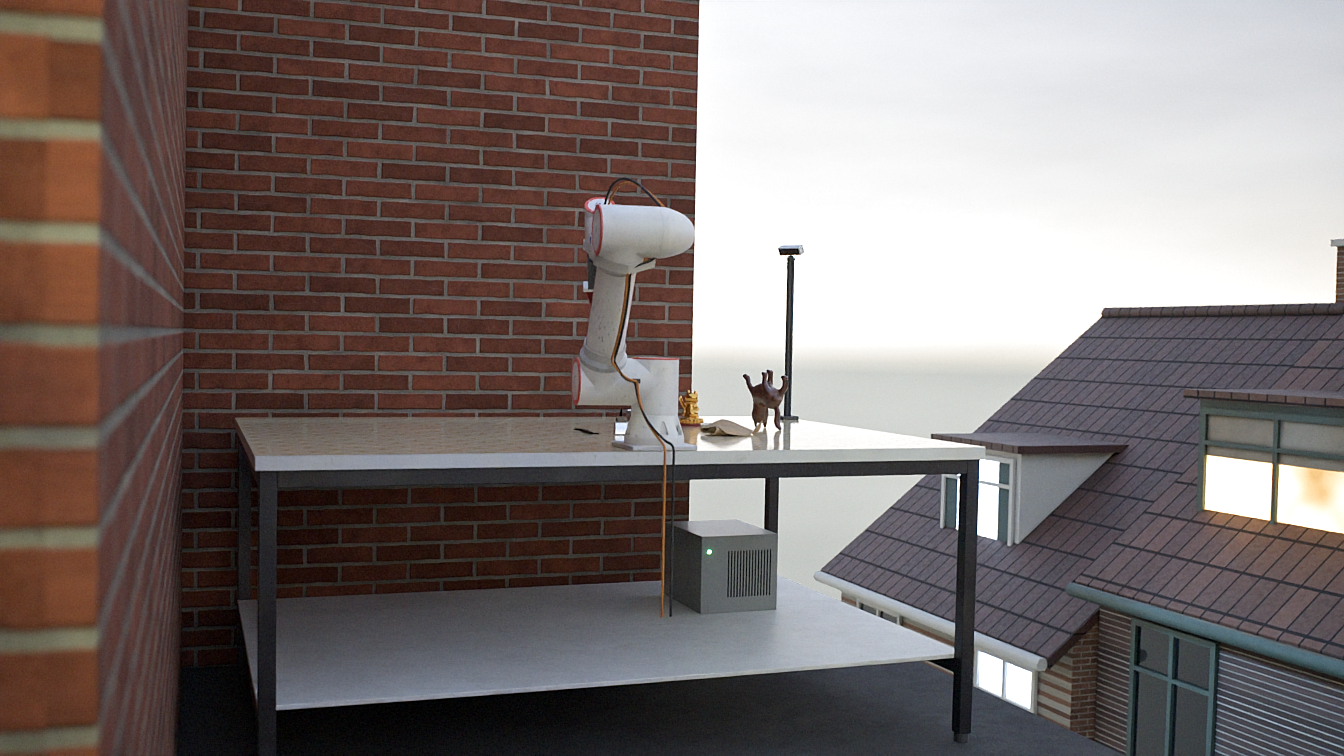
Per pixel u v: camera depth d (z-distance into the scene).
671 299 4.548
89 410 0.790
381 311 4.210
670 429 3.160
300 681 3.076
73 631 0.791
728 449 3.211
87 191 0.785
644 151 4.495
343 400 4.179
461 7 4.261
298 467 2.825
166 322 2.220
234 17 4.021
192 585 4.040
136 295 1.235
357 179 4.168
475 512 4.339
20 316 0.775
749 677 4.109
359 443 3.165
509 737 3.441
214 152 4.016
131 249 1.142
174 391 2.872
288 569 4.138
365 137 4.172
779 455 3.231
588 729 3.528
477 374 4.325
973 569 3.455
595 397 3.131
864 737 3.502
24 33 0.770
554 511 4.432
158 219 1.785
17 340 0.775
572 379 3.203
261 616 2.818
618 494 4.508
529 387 4.387
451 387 4.296
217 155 4.020
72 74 0.780
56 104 0.777
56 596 0.787
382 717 3.593
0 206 0.769
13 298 0.773
